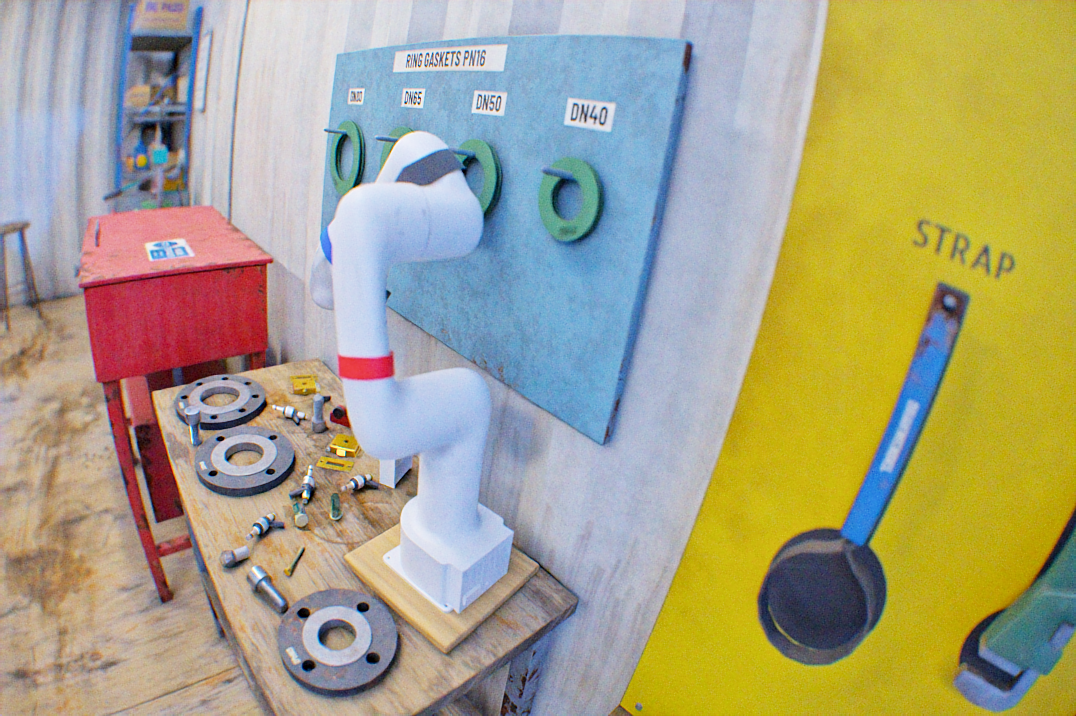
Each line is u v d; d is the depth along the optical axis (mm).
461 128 706
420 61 751
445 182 548
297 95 1168
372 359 485
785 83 448
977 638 333
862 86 355
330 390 1088
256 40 1418
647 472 646
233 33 1703
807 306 427
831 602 440
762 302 507
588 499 683
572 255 605
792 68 440
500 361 722
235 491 722
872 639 411
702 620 552
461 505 622
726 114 495
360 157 908
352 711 474
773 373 460
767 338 459
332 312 1175
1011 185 285
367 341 483
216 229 1329
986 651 295
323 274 658
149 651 1020
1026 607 273
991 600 325
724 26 466
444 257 568
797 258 427
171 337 1019
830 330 416
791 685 478
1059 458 280
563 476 704
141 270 927
